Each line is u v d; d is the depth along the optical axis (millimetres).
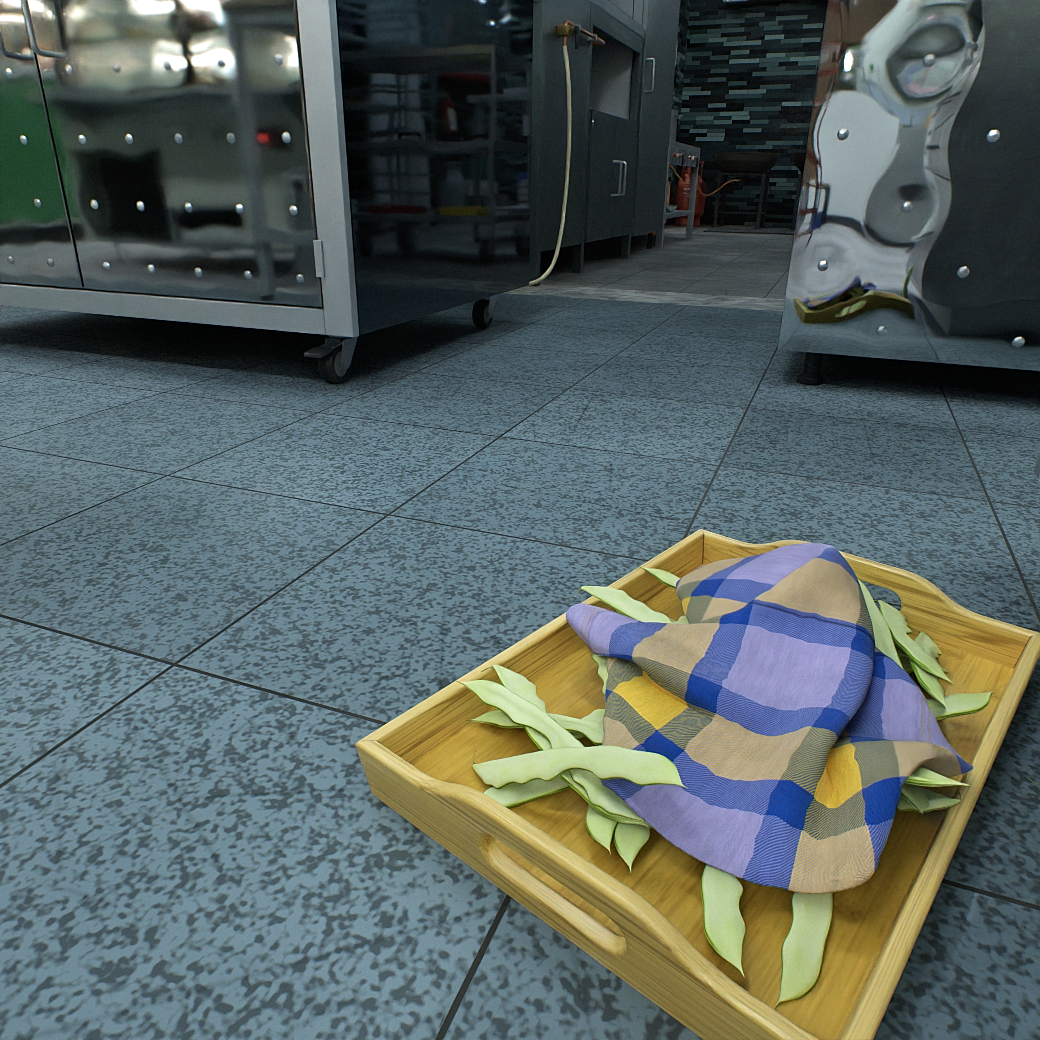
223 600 710
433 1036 350
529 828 385
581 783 444
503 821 390
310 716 558
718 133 7474
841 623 518
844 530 873
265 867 435
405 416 1275
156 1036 349
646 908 345
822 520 898
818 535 859
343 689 588
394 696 581
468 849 429
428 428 1215
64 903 412
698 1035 352
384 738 476
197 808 475
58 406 1305
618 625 542
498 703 497
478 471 1036
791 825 402
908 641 566
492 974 378
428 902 415
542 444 1147
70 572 757
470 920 405
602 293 2747
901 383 1534
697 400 1393
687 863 427
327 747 528
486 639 655
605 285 2966
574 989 371
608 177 3488
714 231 6463
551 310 2363
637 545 830
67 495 940
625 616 577
